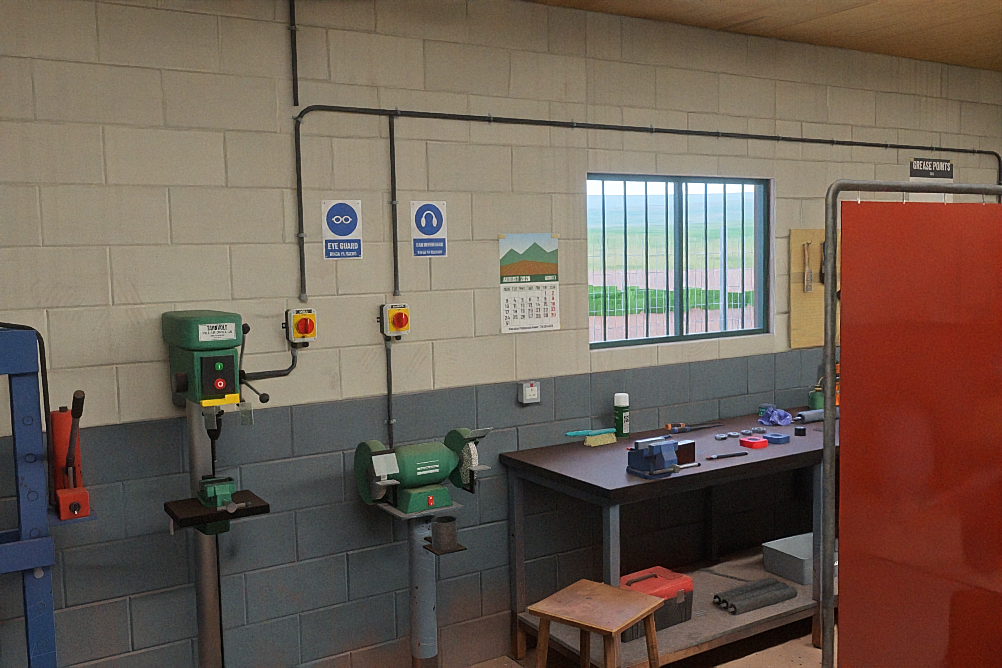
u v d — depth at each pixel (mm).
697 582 4242
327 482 3513
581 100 4032
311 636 3516
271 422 3383
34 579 2659
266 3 3283
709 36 4403
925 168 5339
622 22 4123
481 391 3850
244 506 2836
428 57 3631
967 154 5551
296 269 3399
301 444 3450
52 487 2682
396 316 3522
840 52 4898
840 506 1800
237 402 2730
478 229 3797
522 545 3913
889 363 1855
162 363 3170
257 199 3308
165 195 3142
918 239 1881
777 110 4675
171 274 3168
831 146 4906
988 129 5650
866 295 1804
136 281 3109
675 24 4291
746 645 4044
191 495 3104
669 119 4303
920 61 5261
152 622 3202
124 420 3115
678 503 4475
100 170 3030
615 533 3341
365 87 3499
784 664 3851
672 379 4408
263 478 3381
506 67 3822
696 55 4367
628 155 4186
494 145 3815
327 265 3462
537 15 3887
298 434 3441
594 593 3029
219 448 3288
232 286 3281
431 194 3673
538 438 4017
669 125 4305
